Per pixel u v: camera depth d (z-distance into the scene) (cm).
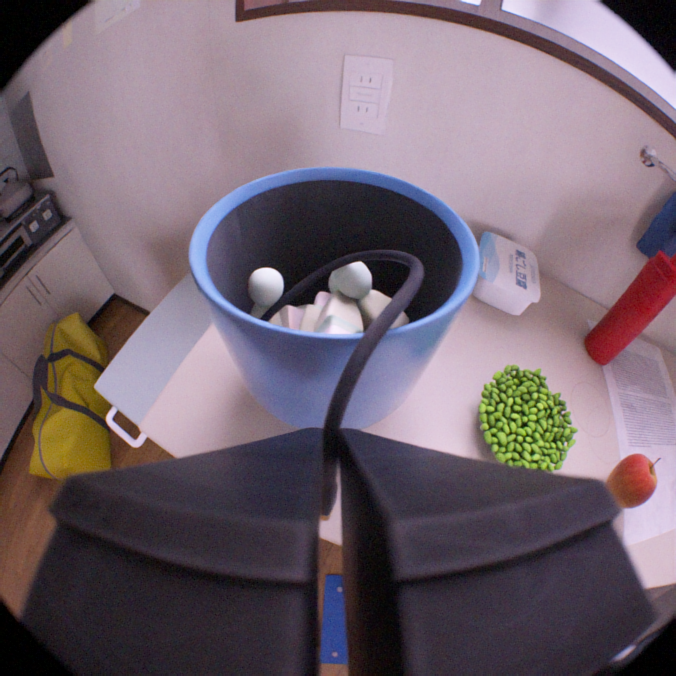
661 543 15.6
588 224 30.9
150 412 24.0
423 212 18.5
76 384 83.7
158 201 63.4
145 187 60.5
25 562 50.3
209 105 37.9
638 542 16.7
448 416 26.1
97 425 87.4
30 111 39.5
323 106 34.1
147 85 34.9
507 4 16.6
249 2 20.5
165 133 44.9
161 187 58.8
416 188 18.2
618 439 24.6
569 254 36.1
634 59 11.6
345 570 5.8
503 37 17.4
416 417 25.9
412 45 22.9
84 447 75.7
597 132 20.7
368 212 21.5
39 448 59.7
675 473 20.8
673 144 13.8
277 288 18.9
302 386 13.8
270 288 18.5
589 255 34.2
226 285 18.3
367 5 18.9
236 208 17.0
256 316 20.4
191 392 25.7
